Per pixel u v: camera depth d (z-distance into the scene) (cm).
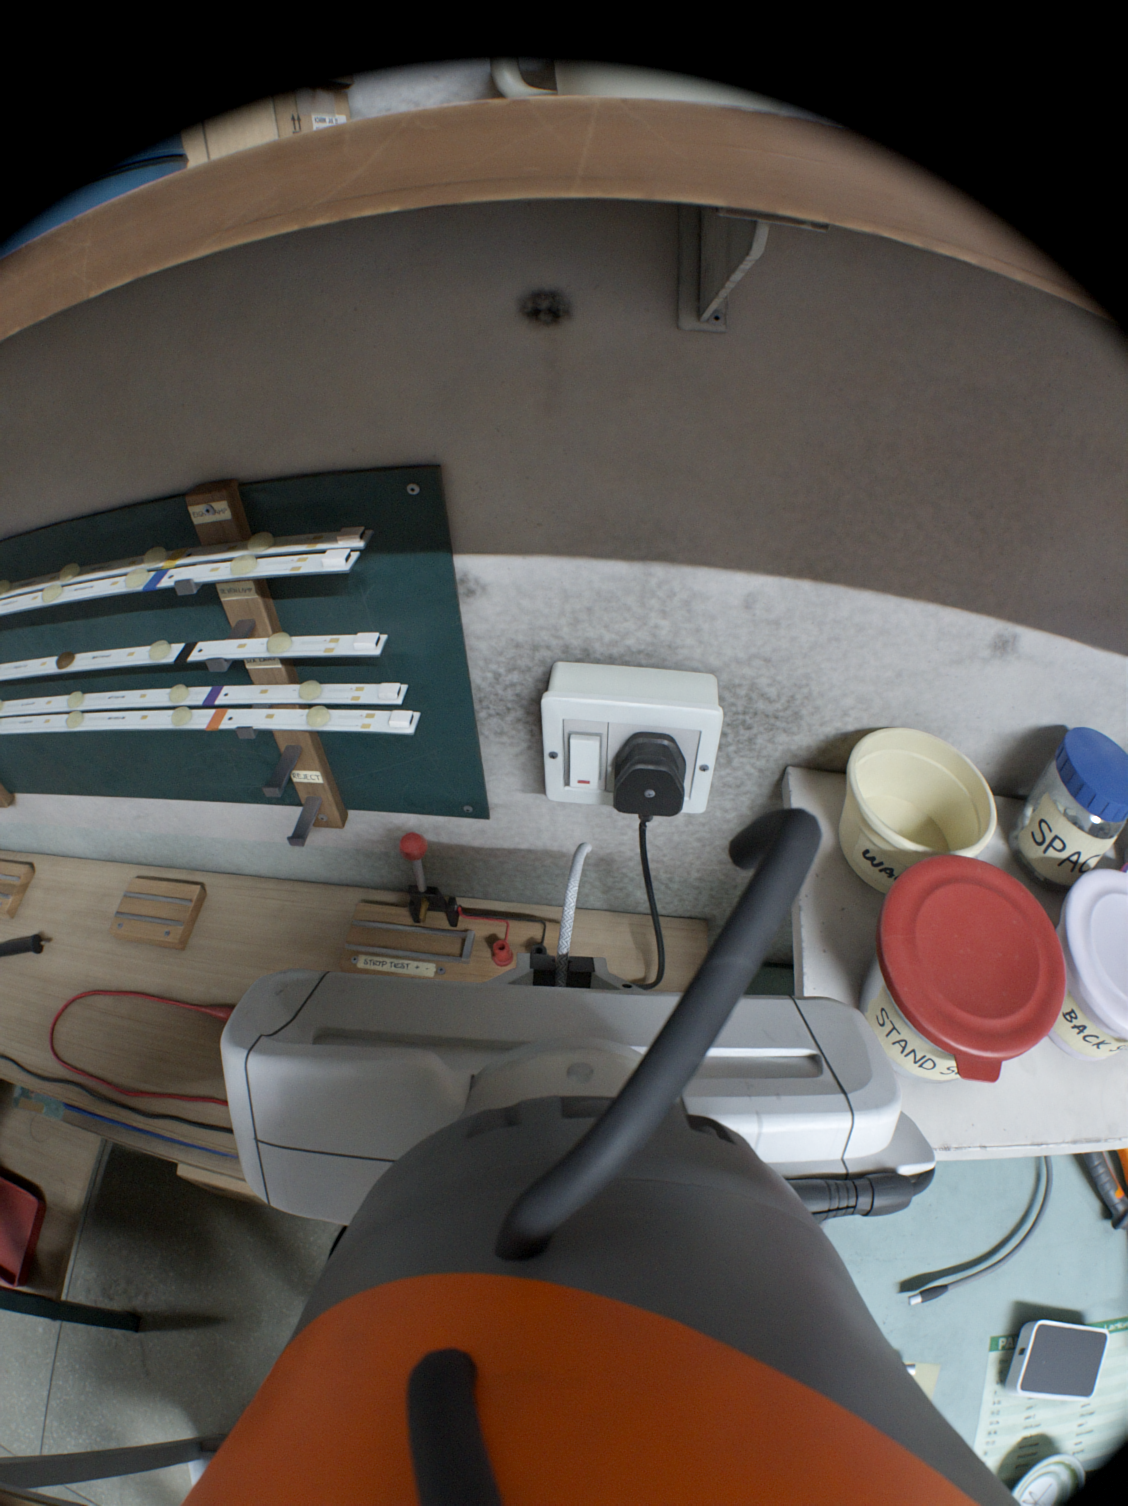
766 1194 10.2
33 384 27.4
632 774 40.0
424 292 24.6
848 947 38.2
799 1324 6.9
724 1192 9.7
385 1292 8.2
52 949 65.0
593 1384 5.7
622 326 25.1
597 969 27.0
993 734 39.7
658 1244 8.3
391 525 35.3
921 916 31.2
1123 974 28.7
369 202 7.3
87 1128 90.1
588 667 41.6
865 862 39.2
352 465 32.9
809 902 40.0
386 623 41.0
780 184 6.2
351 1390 6.3
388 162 6.6
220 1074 57.0
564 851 58.0
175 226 7.3
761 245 10.2
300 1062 16.7
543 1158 10.4
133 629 43.0
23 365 26.1
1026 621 32.4
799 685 40.6
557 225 21.2
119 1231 126.7
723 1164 10.6
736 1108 17.2
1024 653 34.1
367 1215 11.1
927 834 41.8
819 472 29.2
